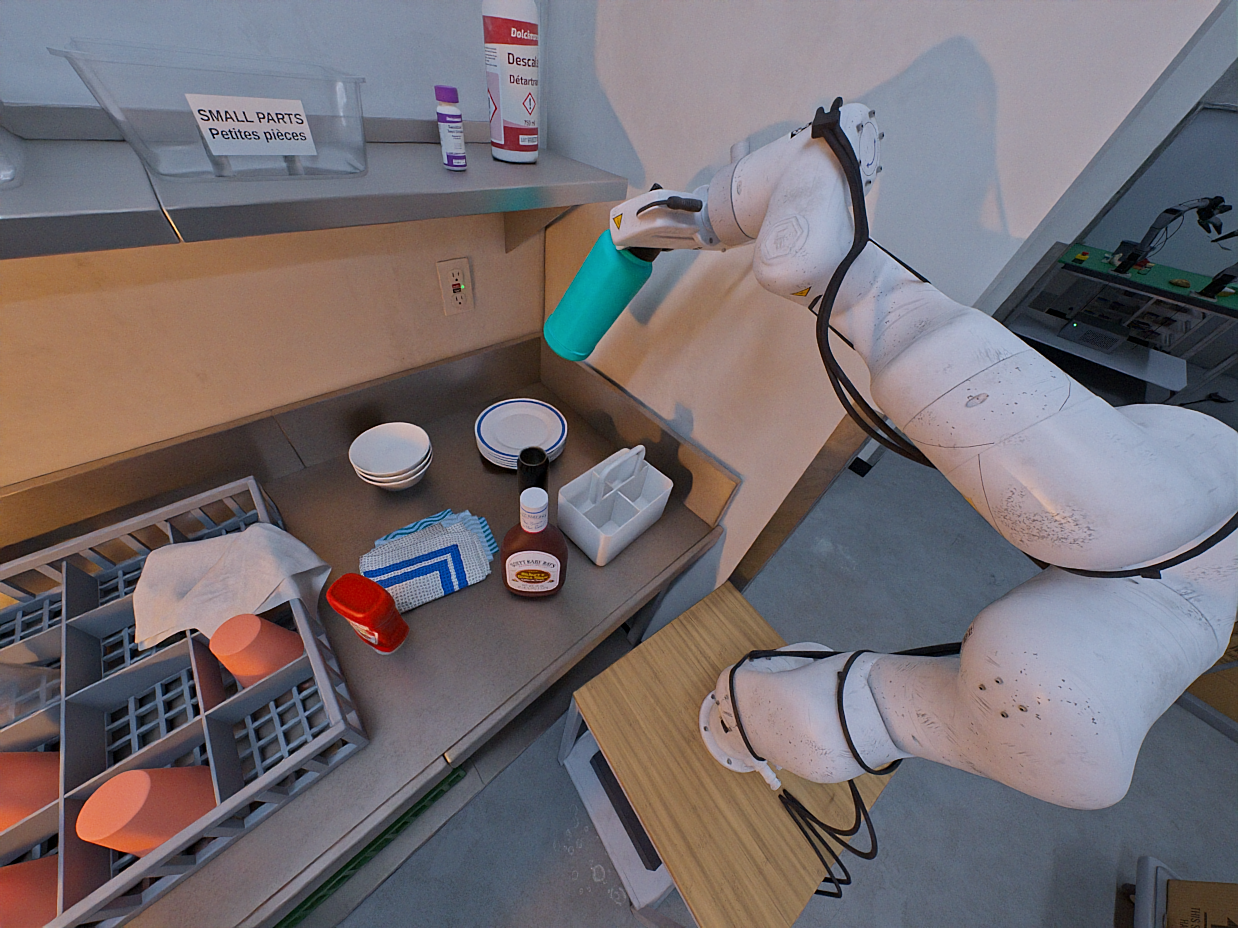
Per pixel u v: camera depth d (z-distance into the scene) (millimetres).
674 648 790
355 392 830
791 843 605
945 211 419
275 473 822
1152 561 267
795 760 379
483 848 1121
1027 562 2057
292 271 663
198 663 529
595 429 1050
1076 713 219
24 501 600
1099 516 210
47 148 423
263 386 735
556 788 1228
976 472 251
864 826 1243
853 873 1166
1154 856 1270
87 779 459
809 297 356
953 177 405
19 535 620
